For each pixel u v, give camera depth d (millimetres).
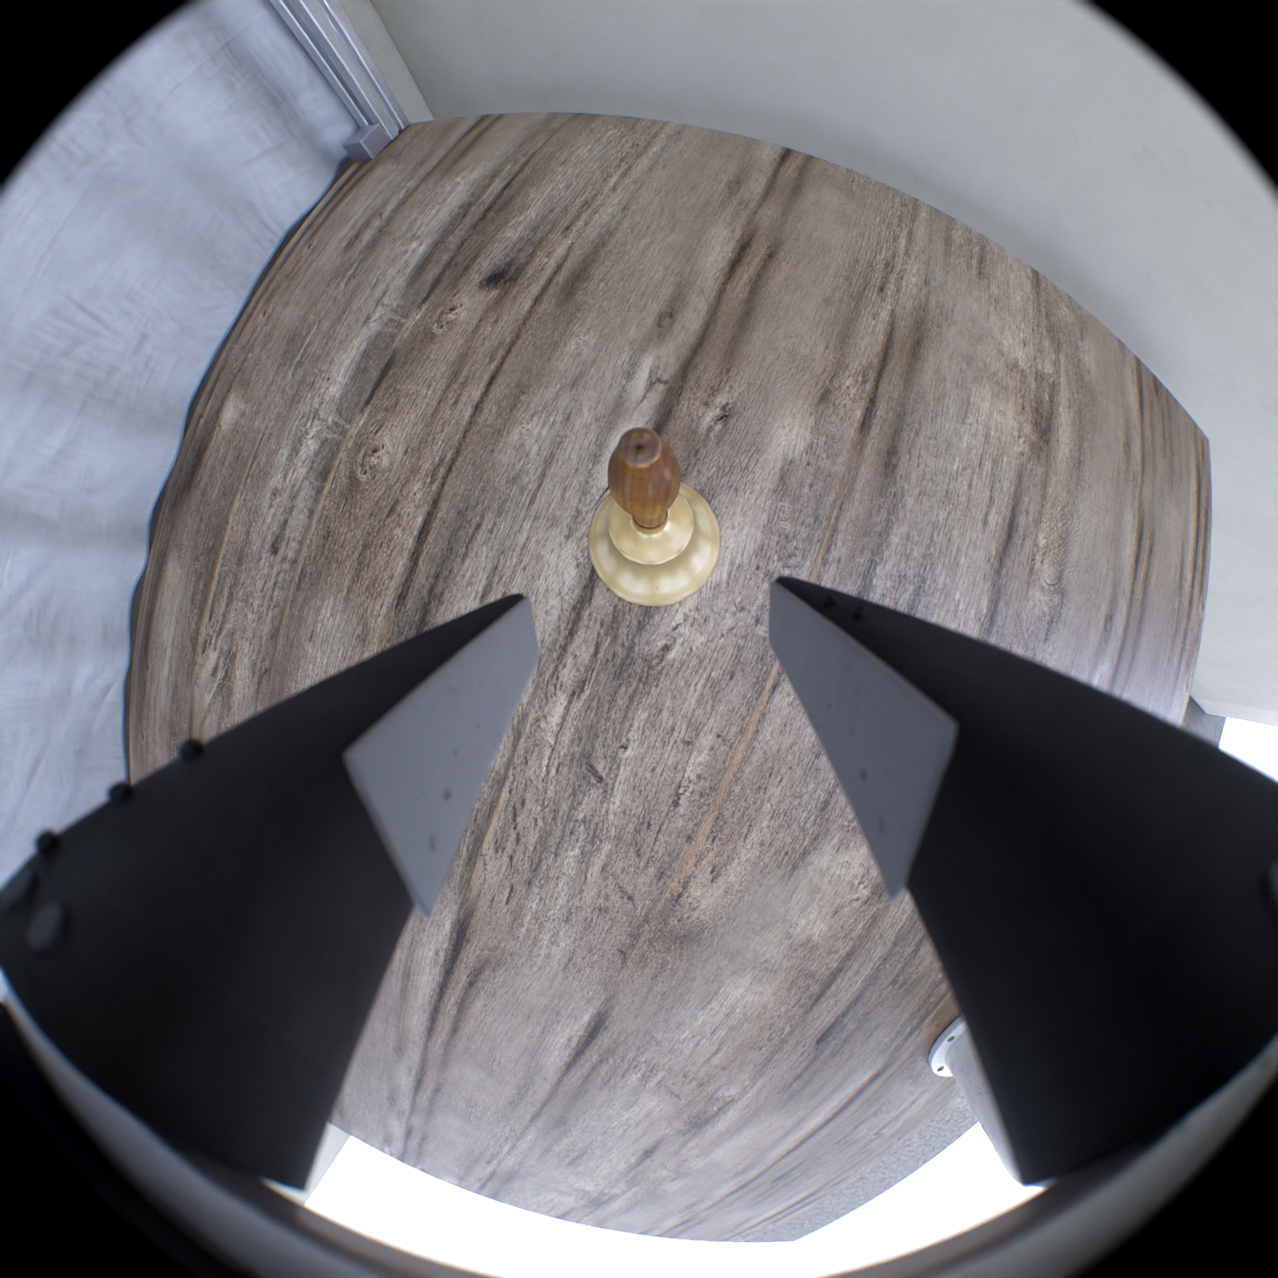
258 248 276
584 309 281
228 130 128
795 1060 291
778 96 255
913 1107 285
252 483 306
